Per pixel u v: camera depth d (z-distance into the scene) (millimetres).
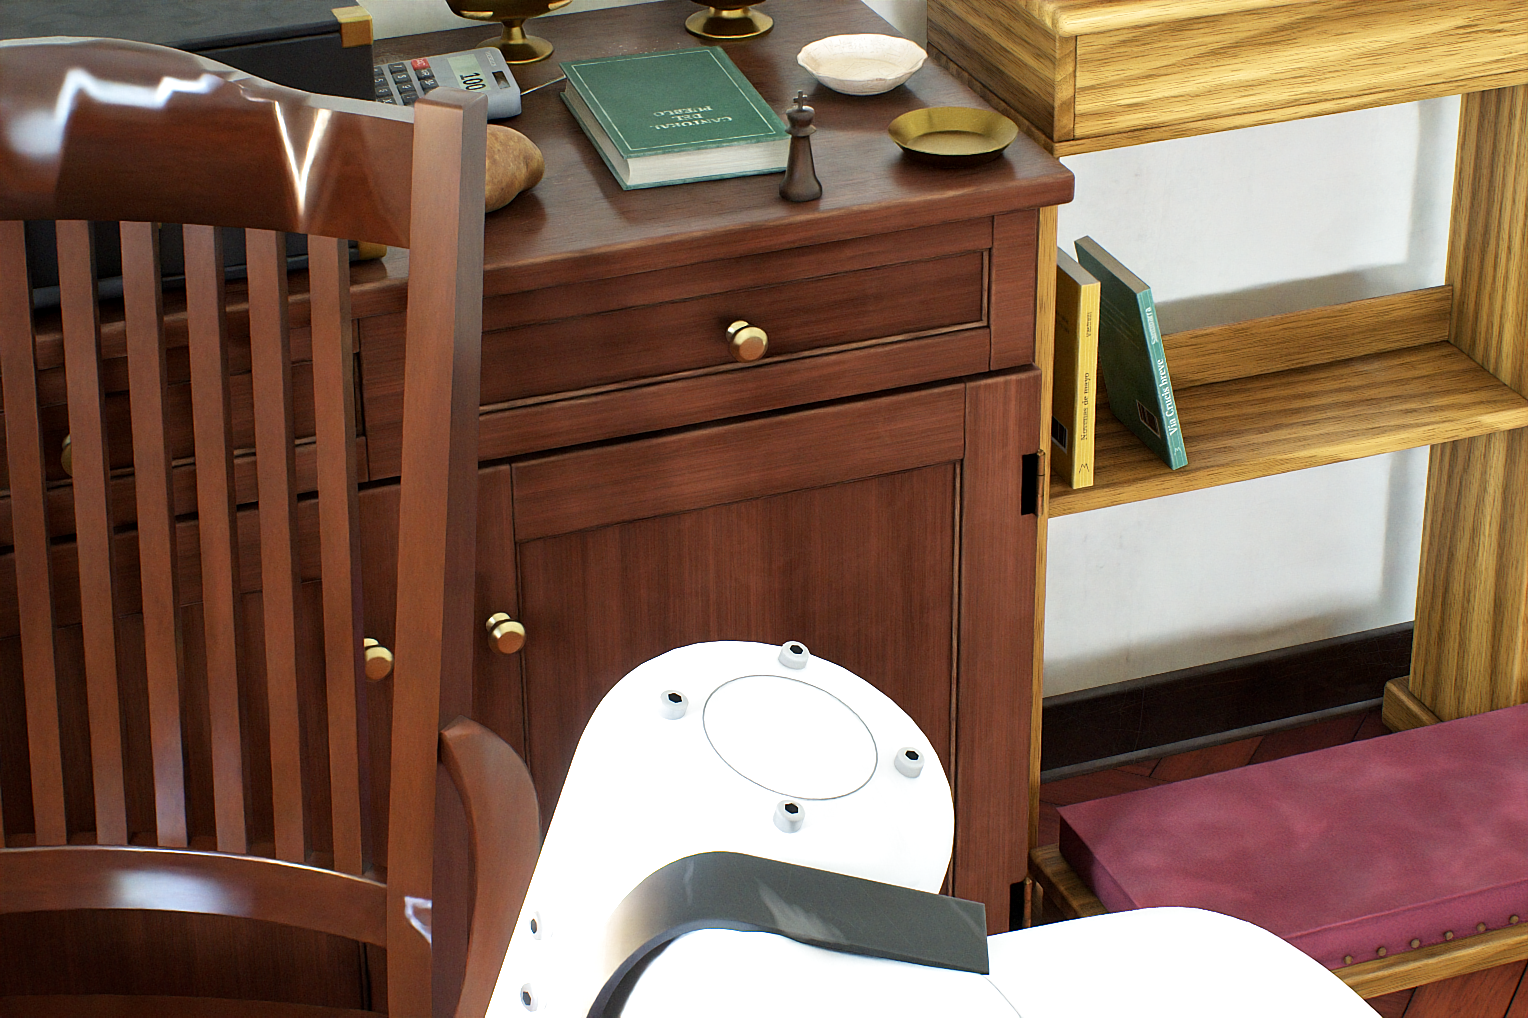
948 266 2419
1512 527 3005
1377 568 3251
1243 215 3020
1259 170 3006
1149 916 652
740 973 607
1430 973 2733
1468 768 2899
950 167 2403
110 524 2096
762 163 2399
